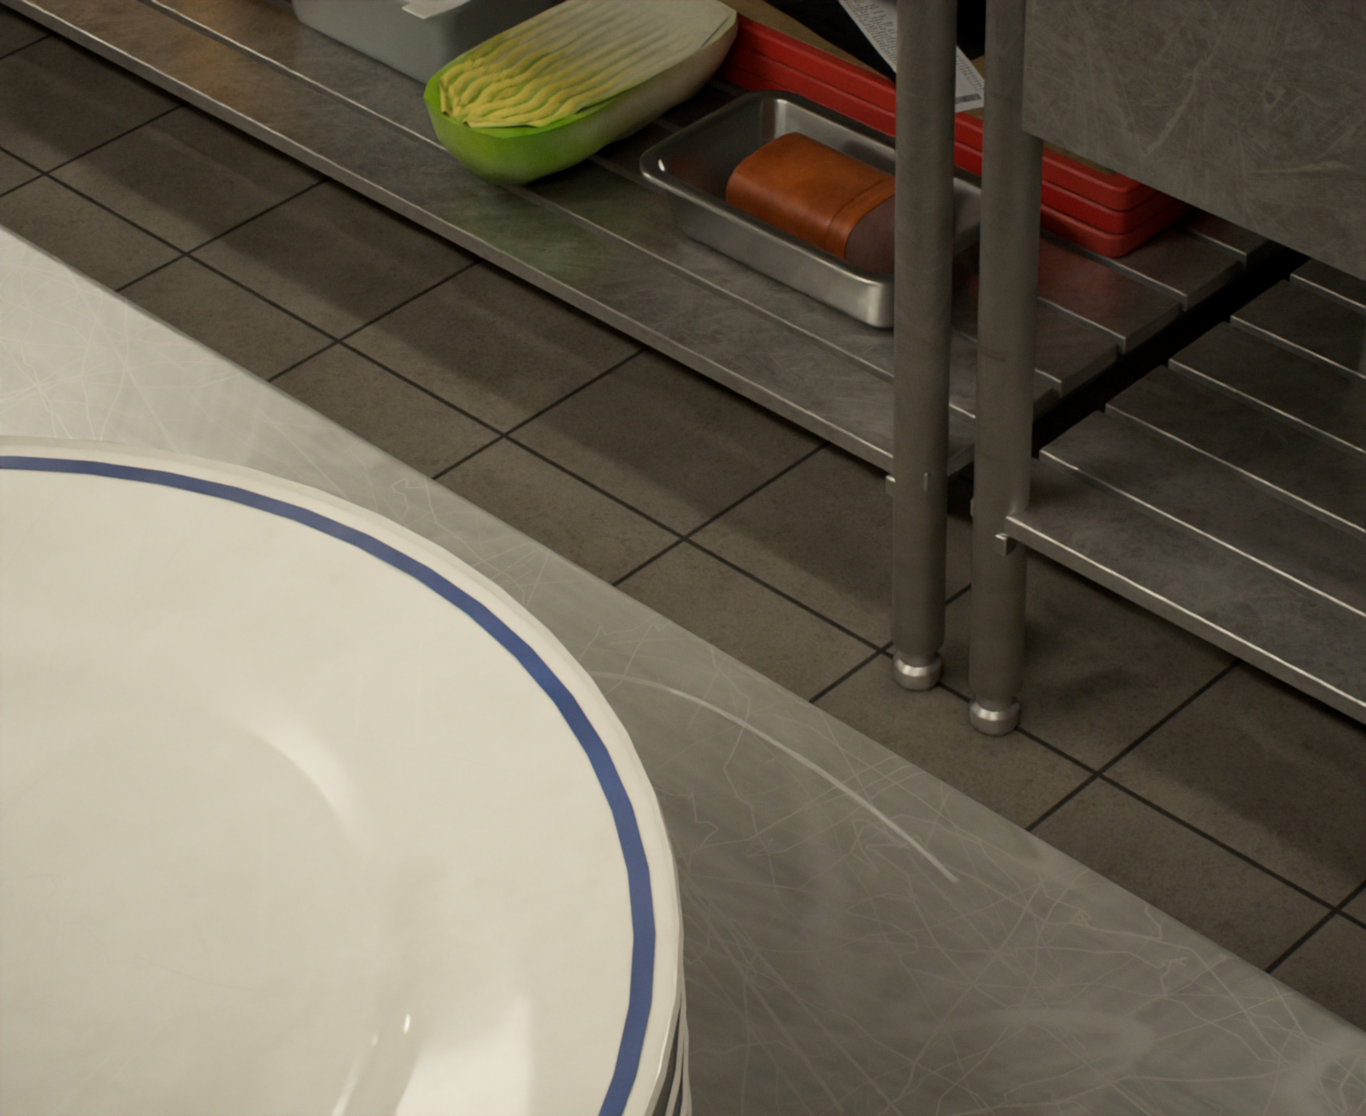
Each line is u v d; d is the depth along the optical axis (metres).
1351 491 2.302
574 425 2.732
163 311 2.886
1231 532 2.270
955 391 2.411
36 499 0.435
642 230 2.596
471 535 0.509
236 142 3.106
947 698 2.447
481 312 2.868
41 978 0.376
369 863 0.386
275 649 0.412
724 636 2.512
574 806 0.385
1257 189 1.985
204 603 0.419
